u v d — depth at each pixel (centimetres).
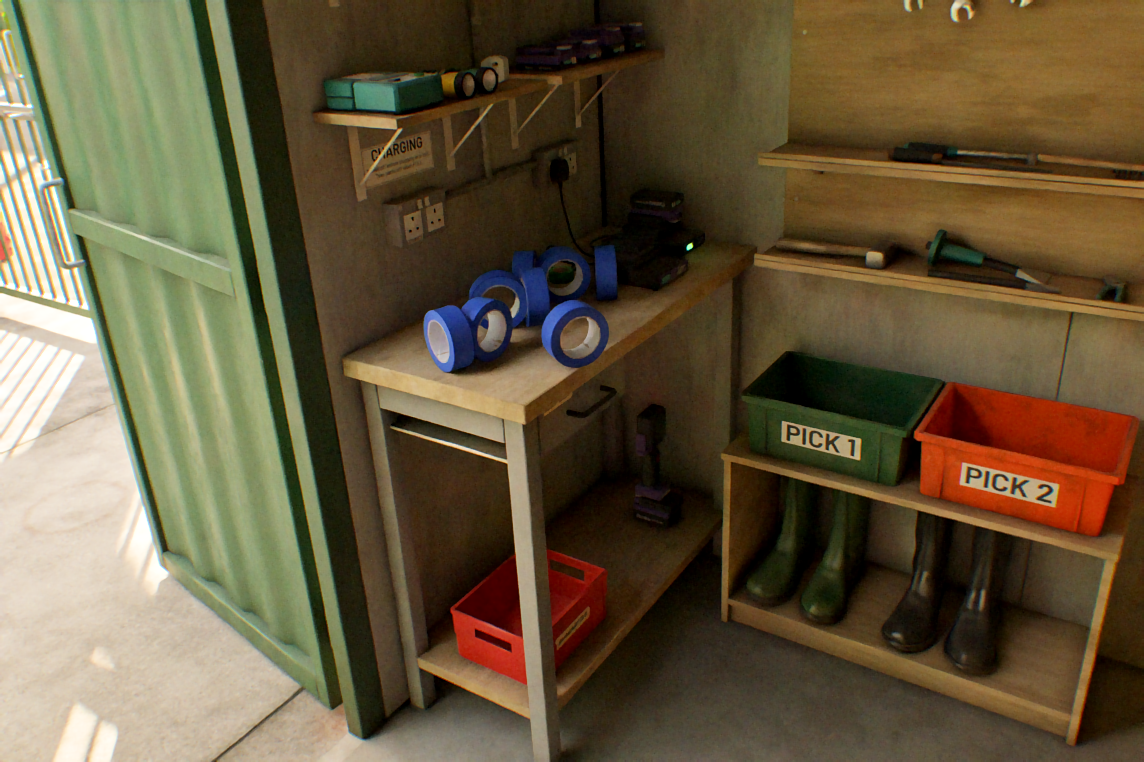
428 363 181.6
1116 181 173.1
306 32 165.2
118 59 189.4
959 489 199.9
